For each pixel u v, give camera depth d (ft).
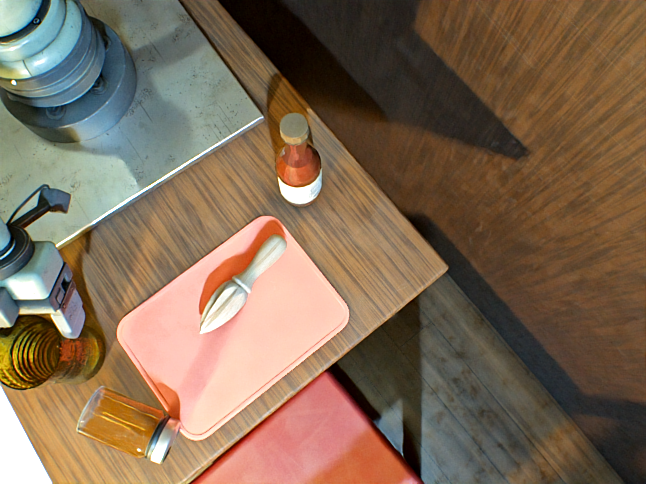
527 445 4.277
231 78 2.266
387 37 2.845
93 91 2.076
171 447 1.943
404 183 4.086
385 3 2.637
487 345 4.475
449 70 2.552
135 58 2.289
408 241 2.141
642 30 1.535
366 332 2.053
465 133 2.816
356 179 2.206
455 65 2.481
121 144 2.188
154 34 2.319
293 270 2.103
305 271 2.102
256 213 2.167
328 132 2.258
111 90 2.084
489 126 2.577
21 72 1.780
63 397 1.984
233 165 2.218
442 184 3.498
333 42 3.481
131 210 2.168
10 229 1.514
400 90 3.126
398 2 2.534
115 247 2.129
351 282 2.099
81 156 2.174
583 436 4.294
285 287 2.086
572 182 2.305
